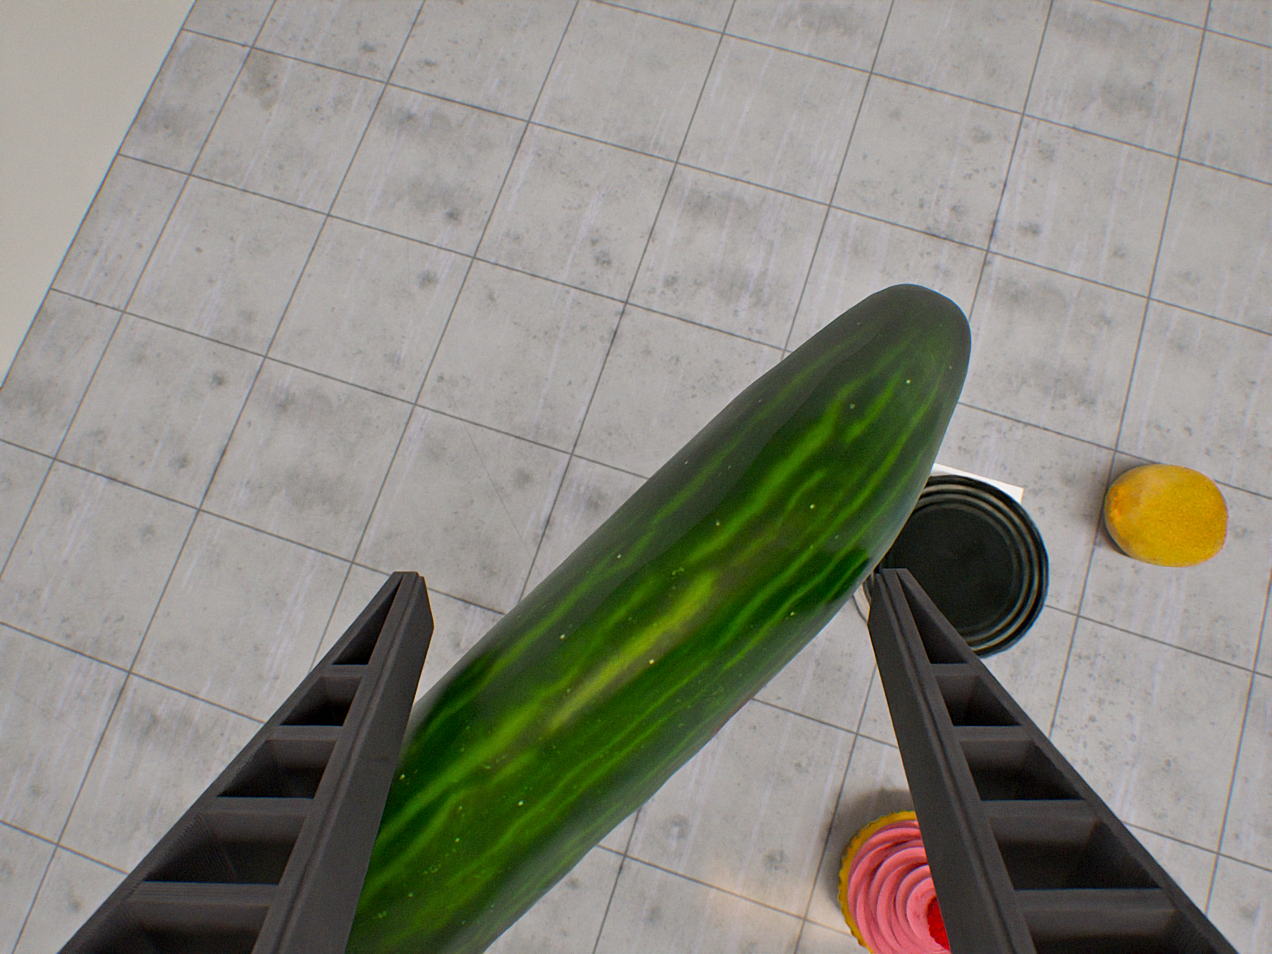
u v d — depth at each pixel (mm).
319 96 502
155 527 451
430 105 498
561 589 136
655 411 455
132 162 497
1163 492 394
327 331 470
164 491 455
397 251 479
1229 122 479
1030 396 450
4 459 461
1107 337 455
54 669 437
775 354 459
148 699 432
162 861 98
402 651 131
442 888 127
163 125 501
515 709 128
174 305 477
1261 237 464
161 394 466
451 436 456
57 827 420
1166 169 474
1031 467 442
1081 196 472
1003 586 400
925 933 337
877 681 422
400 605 136
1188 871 399
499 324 468
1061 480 440
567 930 403
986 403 450
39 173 451
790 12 503
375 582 441
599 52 501
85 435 463
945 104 487
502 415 457
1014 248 467
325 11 514
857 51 496
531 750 126
